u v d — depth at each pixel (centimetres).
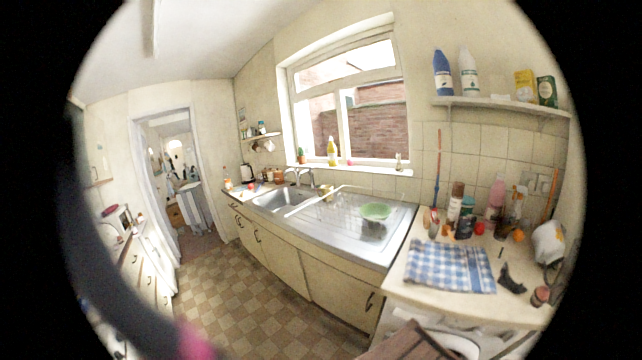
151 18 27.9
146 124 225.5
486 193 54.2
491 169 49.9
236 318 101.6
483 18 23.0
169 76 109.4
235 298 123.2
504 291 20.8
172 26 48.1
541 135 24.8
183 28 56.5
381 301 57.8
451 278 34.3
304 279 101.2
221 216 206.2
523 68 21.1
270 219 93.9
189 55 93.6
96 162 53.3
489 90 39.6
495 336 16.8
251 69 149.5
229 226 216.8
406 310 40.9
